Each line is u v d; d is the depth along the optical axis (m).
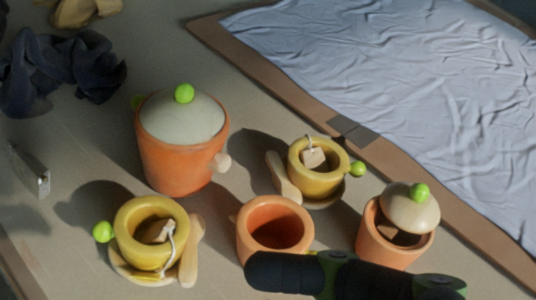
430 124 0.515
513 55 0.703
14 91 0.404
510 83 0.630
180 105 0.342
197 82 0.507
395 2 0.750
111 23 0.566
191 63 0.531
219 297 0.330
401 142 0.480
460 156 0.484
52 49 0.455
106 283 0.319
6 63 0.420
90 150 0.408
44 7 0.571
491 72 0.641
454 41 0.688
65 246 0.333
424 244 0.345
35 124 0.417
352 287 0.141
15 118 0.411
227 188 0.406
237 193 0.404
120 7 0.585
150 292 0.322
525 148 0.519
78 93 0.453
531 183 0.474
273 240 0.364
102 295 0.312
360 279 0.140
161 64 0.520
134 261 0.313
